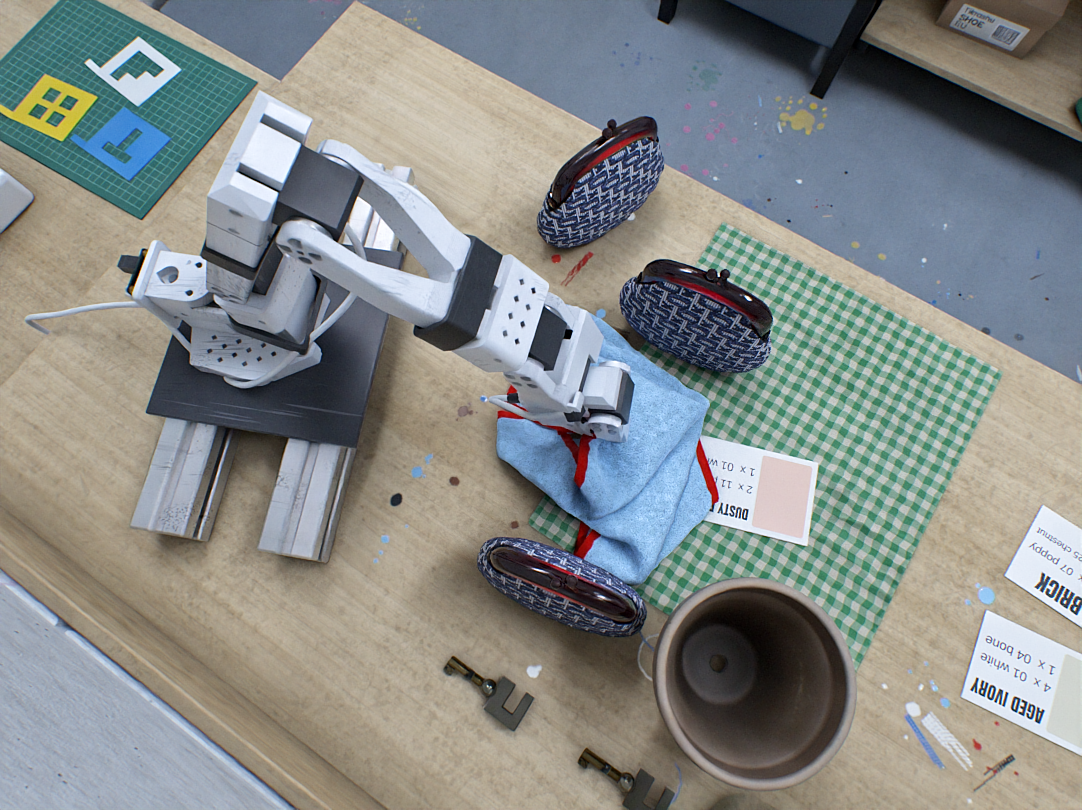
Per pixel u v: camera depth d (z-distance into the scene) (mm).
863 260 1565
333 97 629
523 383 373
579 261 574
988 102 1686
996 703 469
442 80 632
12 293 743
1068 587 490
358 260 297
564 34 1771
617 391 424
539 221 536
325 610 496
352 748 469
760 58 1737
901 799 454
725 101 1701
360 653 487
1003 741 463
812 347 547
